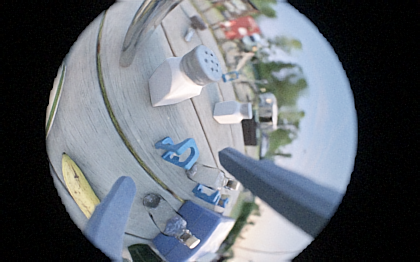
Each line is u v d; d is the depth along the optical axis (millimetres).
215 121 248
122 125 85
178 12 99
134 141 98
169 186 137
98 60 228
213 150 243
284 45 5170
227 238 3404
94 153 52
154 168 119
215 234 99
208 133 223
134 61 81
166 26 97
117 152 79
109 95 66
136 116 99
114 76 65
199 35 186
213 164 245
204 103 209
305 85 5934
